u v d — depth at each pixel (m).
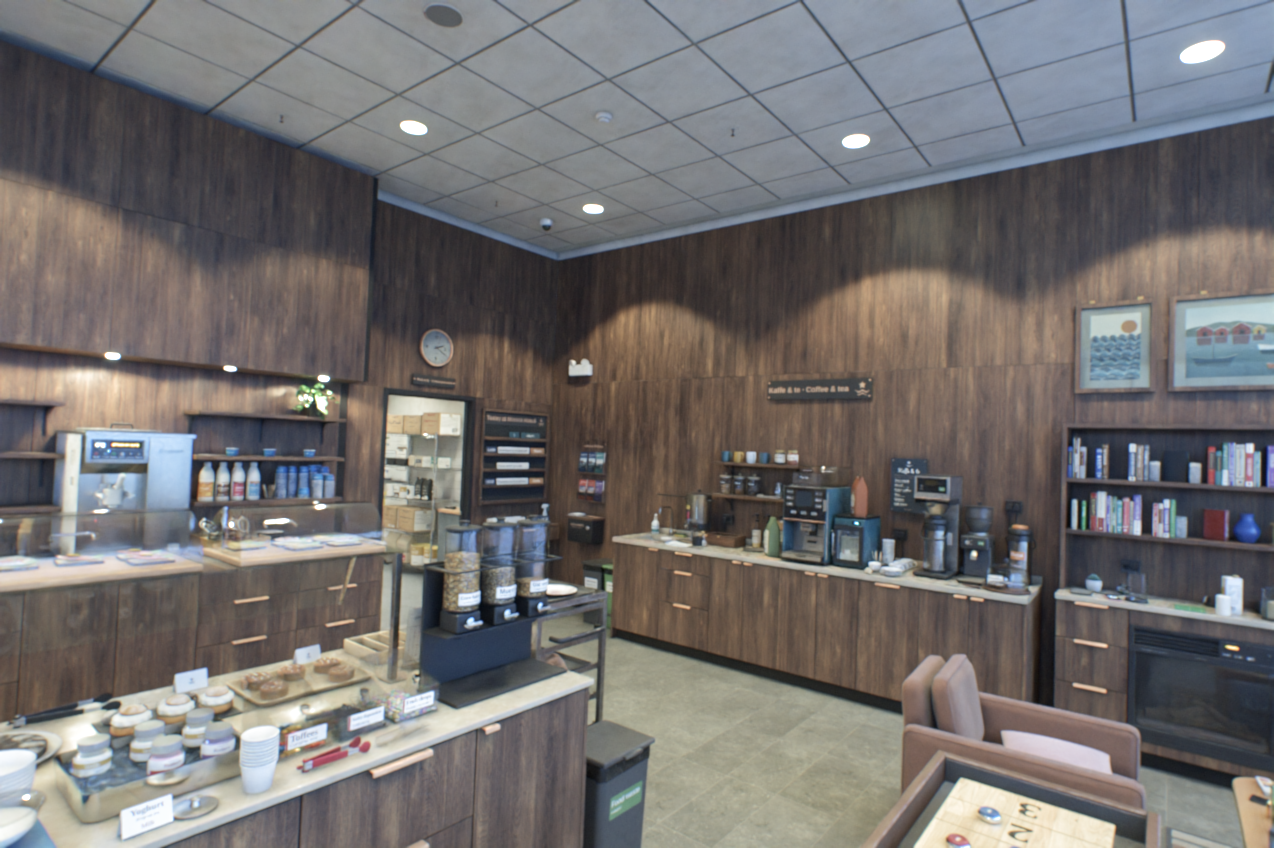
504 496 6.891
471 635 2.269
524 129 4.563
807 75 3.799
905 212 5.131
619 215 6.183
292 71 3.947
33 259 3.751
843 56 3.608
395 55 3.741
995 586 4.138
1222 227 3.980
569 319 7.312
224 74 4.008
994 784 1.929
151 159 4.179
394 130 4.651
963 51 3.506
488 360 6.722
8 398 3.945
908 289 5.091
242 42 3.673
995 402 4.687
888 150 4.668
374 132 4.700
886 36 3.405
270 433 5.098
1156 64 3.554
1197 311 4.021
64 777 1.427
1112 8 3.133
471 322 6.552
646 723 4.149
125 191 4.077
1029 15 3.204
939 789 1.959
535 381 7.224
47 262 3.798
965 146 4.565
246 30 3.562
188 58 3.851
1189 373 4.031
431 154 5.019
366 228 5.301
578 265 7.265
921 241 5.048
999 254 4.715
